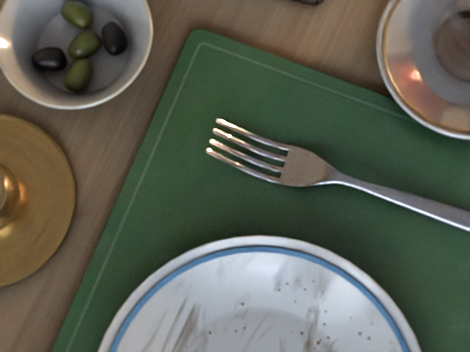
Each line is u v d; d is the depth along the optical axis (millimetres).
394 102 509
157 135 508
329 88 512
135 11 507
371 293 468
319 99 510
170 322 474
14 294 495
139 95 520
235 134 507
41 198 506
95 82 517
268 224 494
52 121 517
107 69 519
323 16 528
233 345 475
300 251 474
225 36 527
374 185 488
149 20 495
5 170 488
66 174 509
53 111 519
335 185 499
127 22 518
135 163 504
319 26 527
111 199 506
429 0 519
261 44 525
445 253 488
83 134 515
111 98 520
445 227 492
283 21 528
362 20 527
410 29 517
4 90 522
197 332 477
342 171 500
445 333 479
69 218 503
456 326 479
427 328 479
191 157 504
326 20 528
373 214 494
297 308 477
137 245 493
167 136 507
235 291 478
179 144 506
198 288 476
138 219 497
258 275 477
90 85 517
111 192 507
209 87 513
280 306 478
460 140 503
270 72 515
